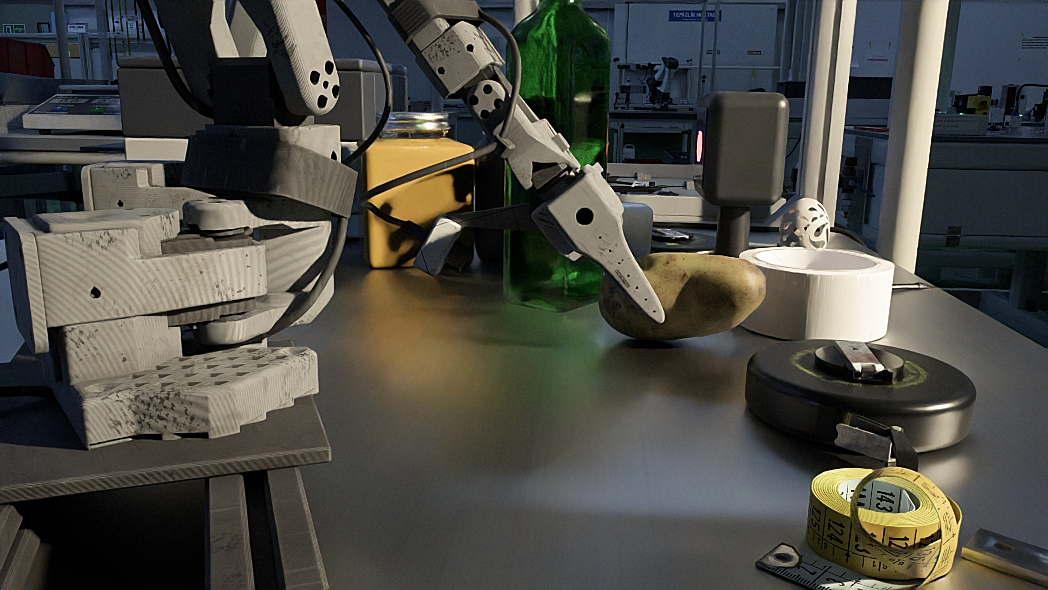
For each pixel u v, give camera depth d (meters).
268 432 0.298
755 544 0.300
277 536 0.241
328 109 0.339
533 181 0.503
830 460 0.370
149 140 0.878
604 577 0.278
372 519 0.313
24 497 0.258
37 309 0.279
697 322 0.516
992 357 0.522
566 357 0.510
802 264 0.621
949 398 0.377
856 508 0.258
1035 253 3.200
